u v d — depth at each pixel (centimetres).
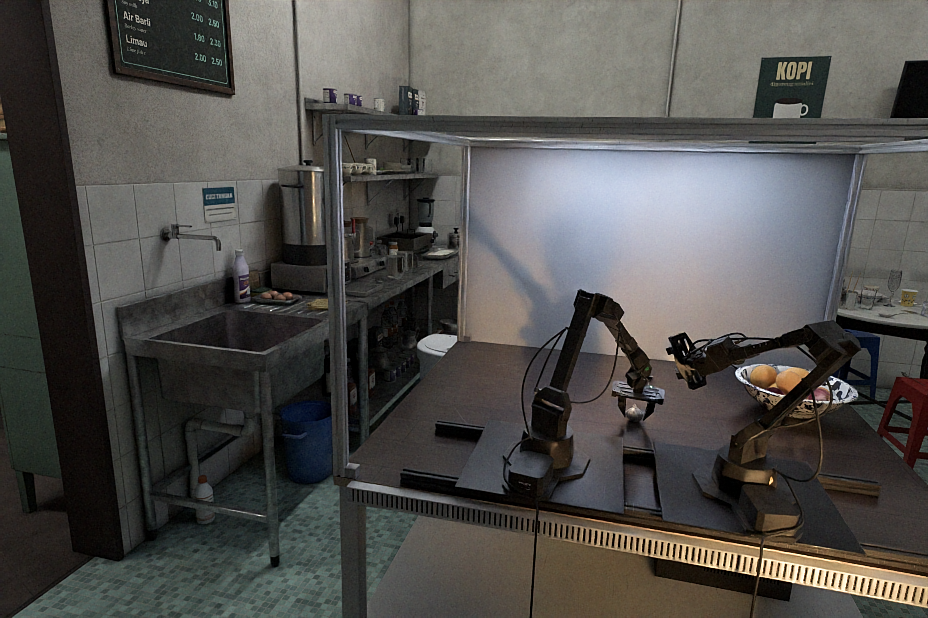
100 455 215.4
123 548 227.6
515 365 229.3
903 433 357.5
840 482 146.0
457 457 156.9
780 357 229.5
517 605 176.4
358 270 335.0
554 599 179.3
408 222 494.4
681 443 168.8
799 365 228.5
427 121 120.4
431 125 119.8
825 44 392.1
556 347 250.5
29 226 199.1
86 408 211.8
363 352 283.8
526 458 138.8
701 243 226.7
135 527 233.4
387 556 232.5
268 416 209.1
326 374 331.0
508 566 193.1
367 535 245.1
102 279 207.7
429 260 405.8
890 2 378.3
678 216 226.4
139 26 213.3
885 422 322.9
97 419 211.7
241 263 270.1
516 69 445.9
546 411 144.9
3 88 188.6
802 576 119.9
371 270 351.3
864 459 163.1
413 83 468.6
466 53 452.7
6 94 188.9
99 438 213.6
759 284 225.1
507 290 249.9
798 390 122.6
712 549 123.1
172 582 215.9
